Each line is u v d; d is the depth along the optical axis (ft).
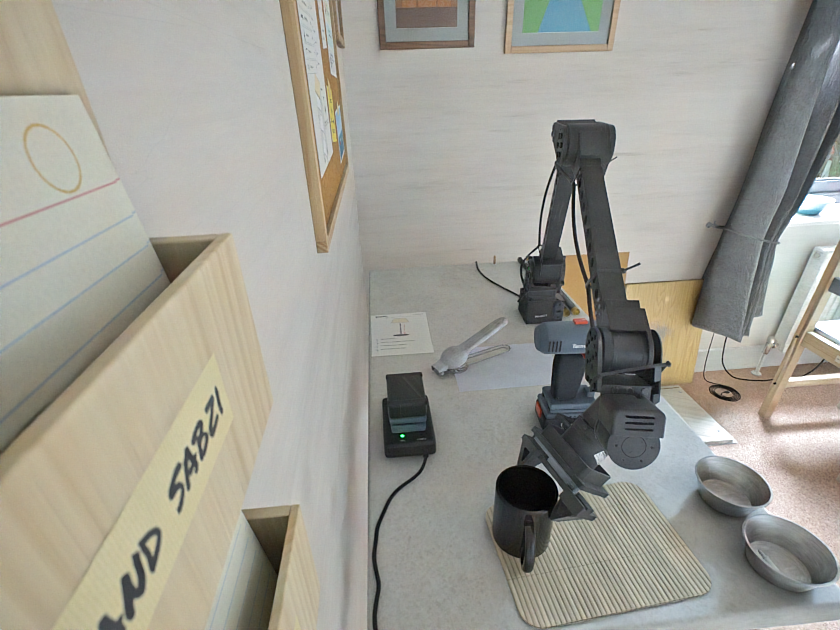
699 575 1.864
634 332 1.732
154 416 0.278
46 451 0.191
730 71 4.925
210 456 0.354
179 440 0.305
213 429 0.364
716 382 6.820
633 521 2.095
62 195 0.314
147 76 0.535
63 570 0.196
